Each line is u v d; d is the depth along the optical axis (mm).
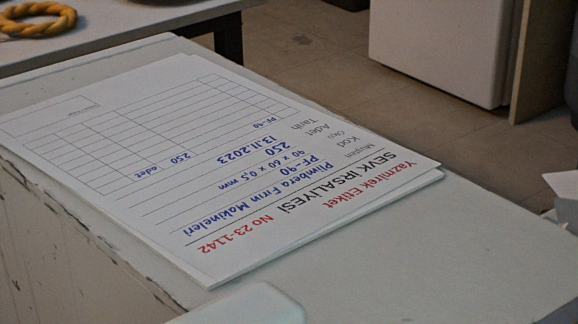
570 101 2671
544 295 414
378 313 405
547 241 449
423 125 2767
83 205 481
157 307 432
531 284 421
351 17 3490
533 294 415
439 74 2855
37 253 541
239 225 459
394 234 456
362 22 3447
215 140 531
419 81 3020
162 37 666
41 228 518
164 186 490
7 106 577
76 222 471
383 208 475
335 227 460
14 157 523
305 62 3153
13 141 533
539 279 424
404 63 2956
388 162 509
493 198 482
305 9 3563
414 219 467
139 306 449
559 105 2863
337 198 479
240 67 621
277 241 447
